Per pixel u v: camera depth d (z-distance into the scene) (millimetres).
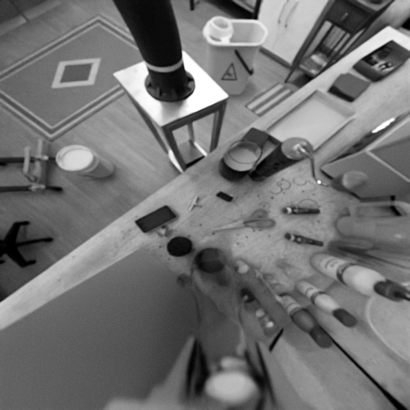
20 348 98
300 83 1385
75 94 1326
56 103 1310
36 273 1113
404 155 217
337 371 227
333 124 377
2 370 87
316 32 995
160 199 345
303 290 296
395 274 284
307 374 245
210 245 332
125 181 1225
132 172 1237
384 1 799
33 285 315
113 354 128
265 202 348
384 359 208
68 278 318
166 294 243
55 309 129
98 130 1286
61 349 110
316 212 330
